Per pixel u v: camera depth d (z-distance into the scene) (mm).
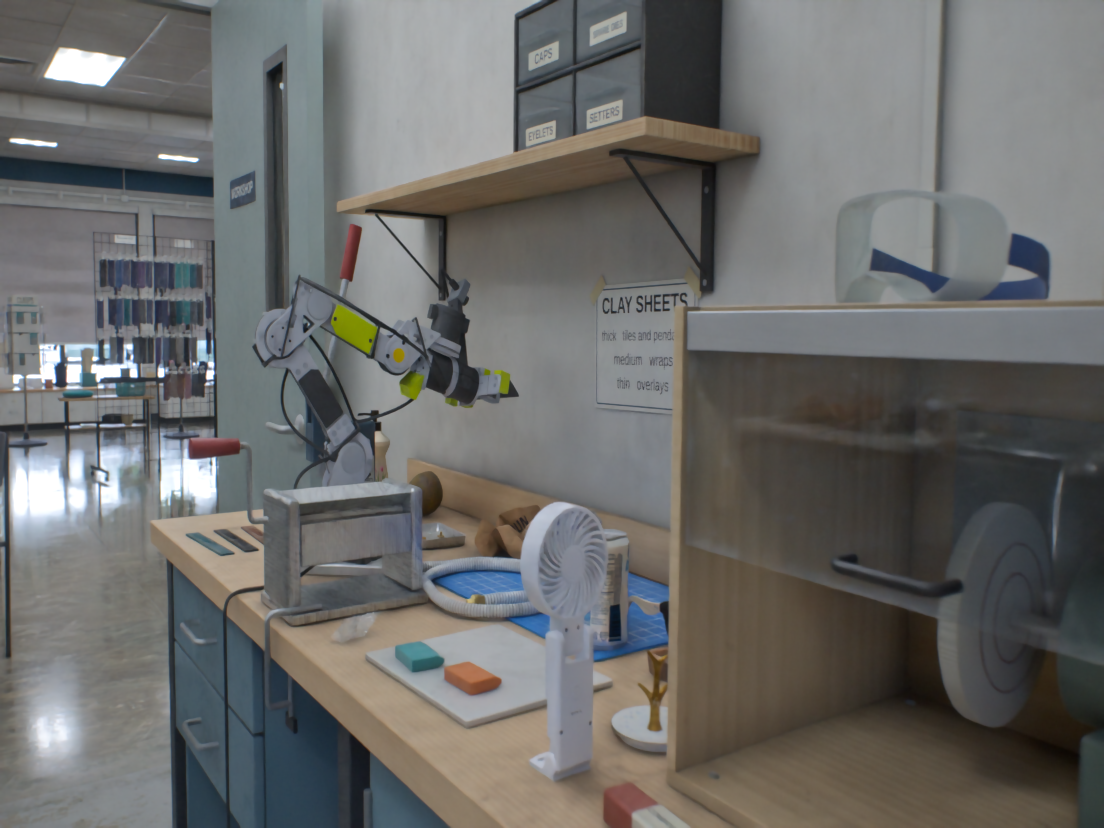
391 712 982
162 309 9528
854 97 1182
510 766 865
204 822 1941
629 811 732
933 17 1075
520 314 1844
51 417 13119
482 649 1151
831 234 1217
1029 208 1002
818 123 1229
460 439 2064
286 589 1265
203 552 1655
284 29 2509
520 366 1850
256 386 2812
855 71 1179
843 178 1199
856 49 1177
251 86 2764
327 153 2667
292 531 1259
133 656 4276
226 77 2977
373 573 1503
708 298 1408
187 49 7825
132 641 4477
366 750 1132
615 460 1607
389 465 2380
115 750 3336
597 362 1638
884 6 1142
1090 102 948
